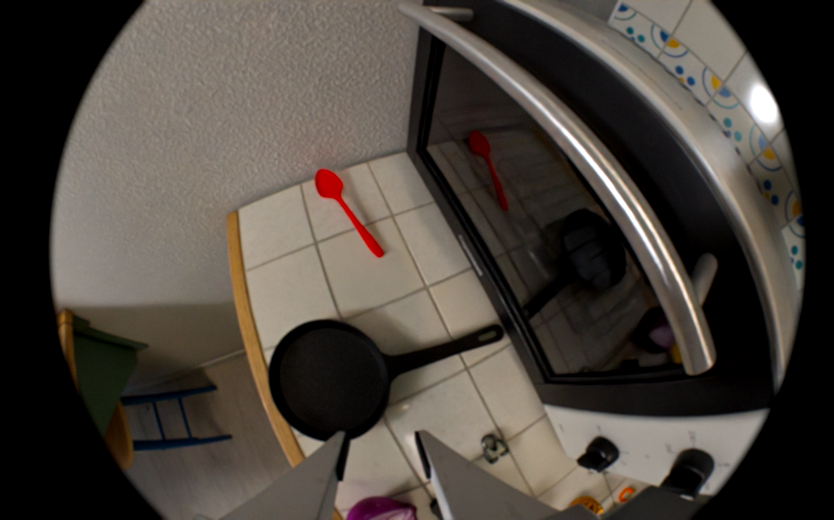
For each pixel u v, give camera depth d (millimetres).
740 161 94
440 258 304
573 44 80
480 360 261
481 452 216
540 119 75
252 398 882
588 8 211
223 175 249
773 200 107
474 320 278
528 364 228
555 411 205
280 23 141
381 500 157
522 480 202
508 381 252
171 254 287
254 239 282
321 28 166
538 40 94
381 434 215
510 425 231
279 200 310
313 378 228
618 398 122
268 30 141
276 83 194
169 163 183
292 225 297
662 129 63
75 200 93
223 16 103
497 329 262
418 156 302
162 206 216
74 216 100
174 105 139
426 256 302
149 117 126
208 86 150
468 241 263
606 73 74
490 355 264
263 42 149
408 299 279
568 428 188
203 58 124
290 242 288
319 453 70
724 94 129
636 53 118
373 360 245
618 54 85
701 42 118
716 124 117
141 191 176
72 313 148
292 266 276
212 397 831
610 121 84
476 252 256
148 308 339
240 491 641
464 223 265
